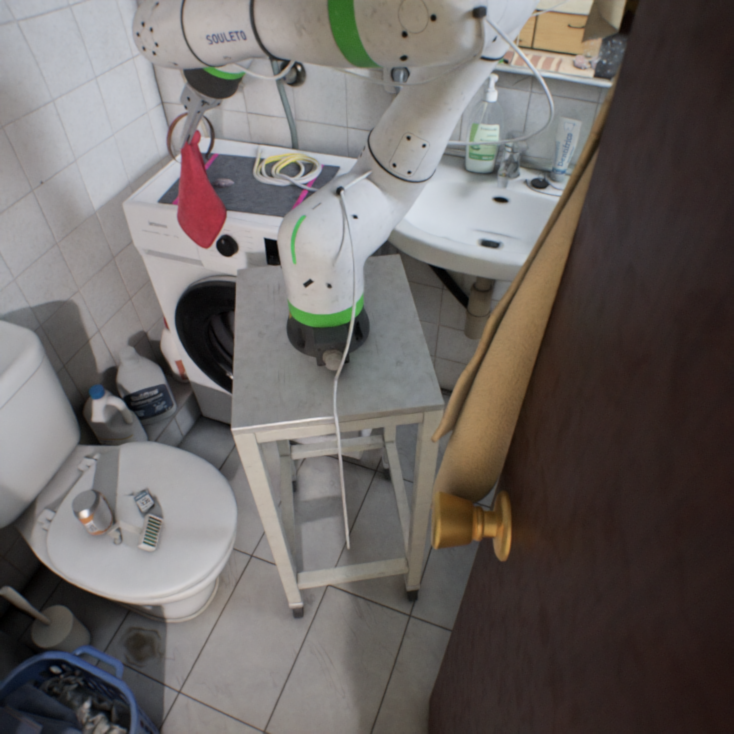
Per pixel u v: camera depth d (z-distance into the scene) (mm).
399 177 874
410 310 1054
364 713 1336
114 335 1658
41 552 1216
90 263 1492
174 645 1445
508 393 472
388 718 1328
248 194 1327
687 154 202
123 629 1471
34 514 1281
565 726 297
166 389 1736
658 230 227
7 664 1261
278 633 1468
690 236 198
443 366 1951
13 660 1284
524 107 1246
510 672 454
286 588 1355
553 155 1301
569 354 349
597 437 288
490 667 549
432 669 1405
